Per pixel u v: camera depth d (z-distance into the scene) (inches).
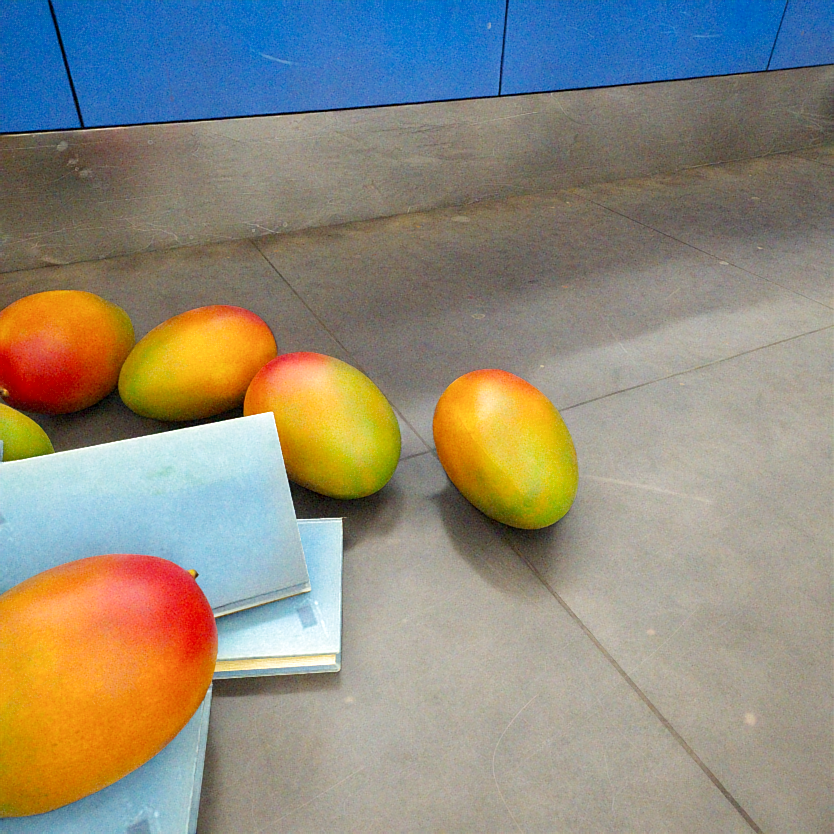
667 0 45.38
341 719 15.92
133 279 35.36
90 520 16.11
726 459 24.24
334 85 38.11
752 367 29.51
